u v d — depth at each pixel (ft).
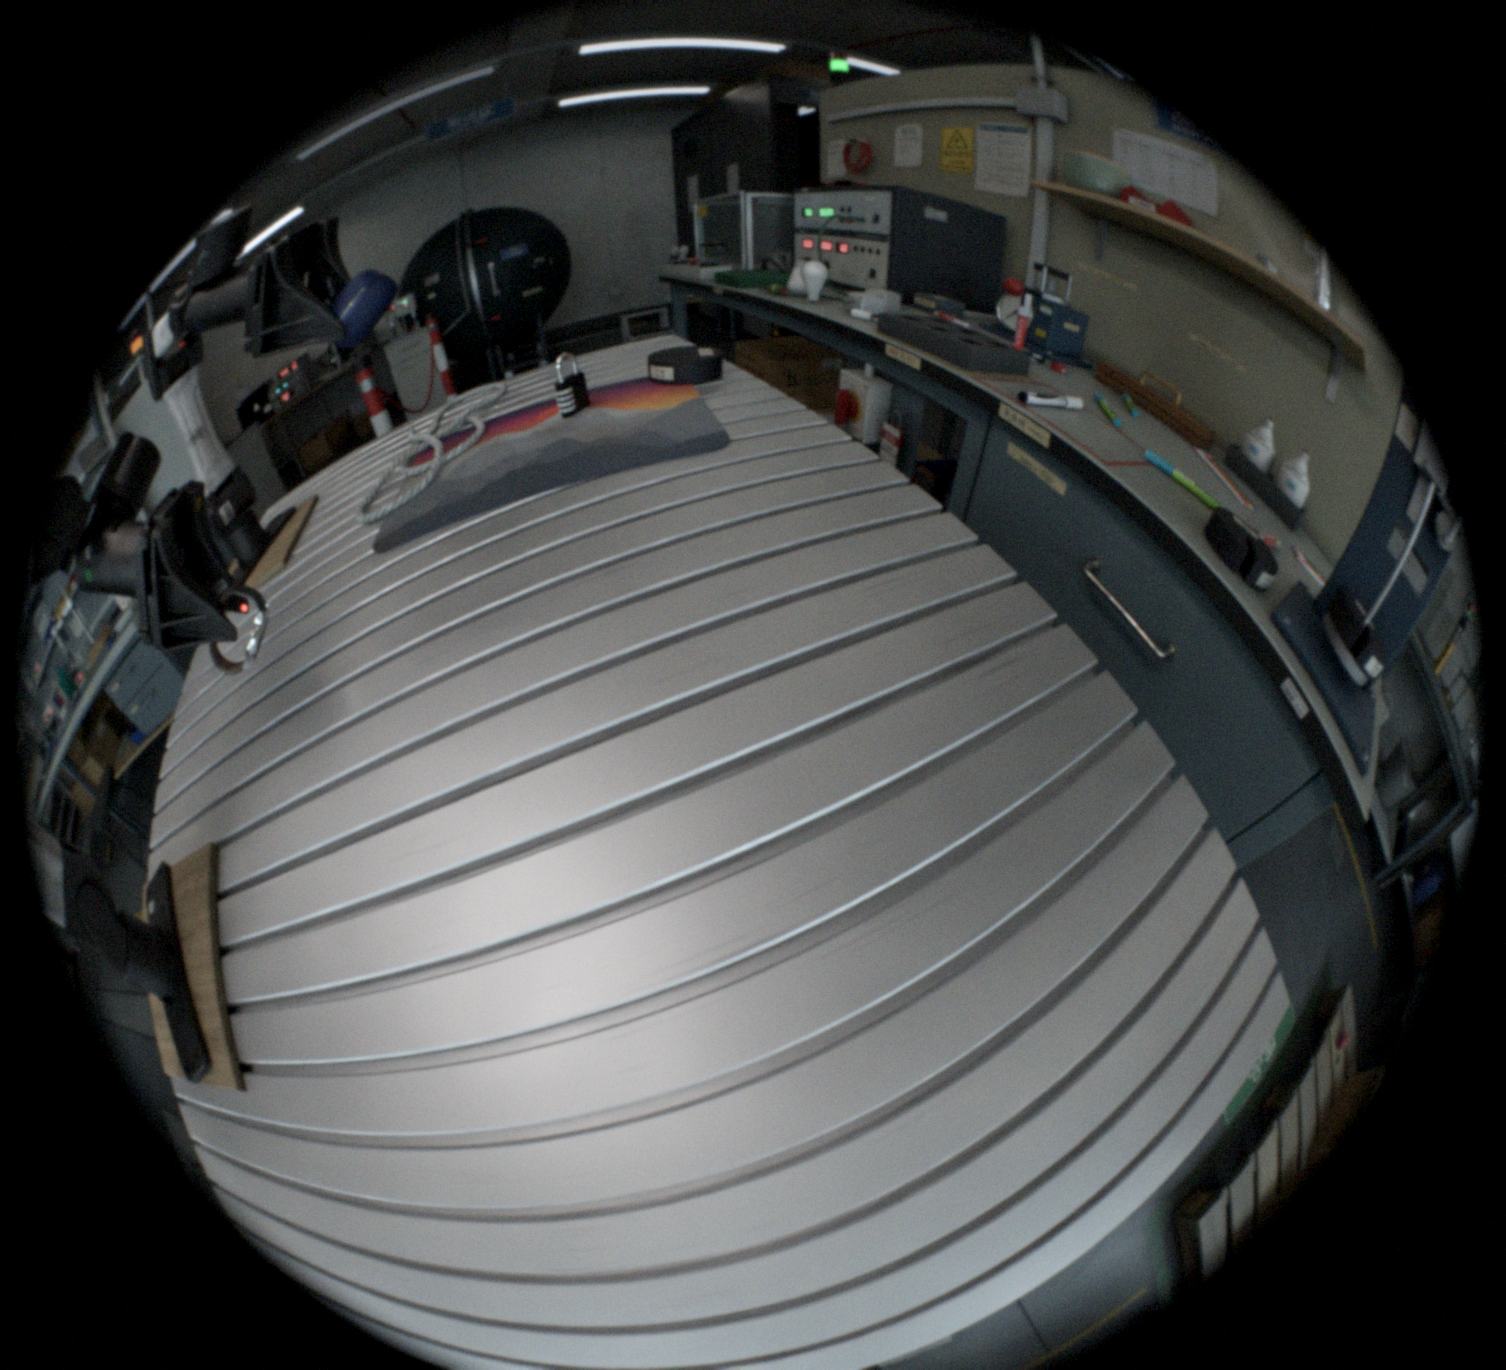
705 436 1.474
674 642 1.010
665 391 1.767
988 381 1.700
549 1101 0.505
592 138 6.377
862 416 2.641
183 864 0.581
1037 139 1.176
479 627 1.023
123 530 0.277
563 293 9.016
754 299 2.966
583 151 6.762
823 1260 0.343
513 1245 0.320
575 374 1.577
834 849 0.736
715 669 0.933
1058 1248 0.261
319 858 0.699
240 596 0.711
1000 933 0.675
